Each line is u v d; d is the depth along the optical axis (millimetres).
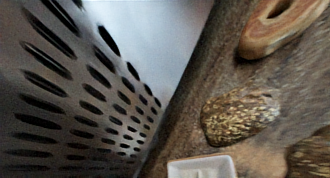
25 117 75
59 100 72
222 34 193
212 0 125
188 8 108
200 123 199
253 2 173
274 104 127
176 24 106
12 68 57
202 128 184
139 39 88
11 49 55
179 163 163
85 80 76
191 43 130
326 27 132
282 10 154
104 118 97
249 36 146
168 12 96
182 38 118
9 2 51
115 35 77
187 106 218
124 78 110
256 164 148
